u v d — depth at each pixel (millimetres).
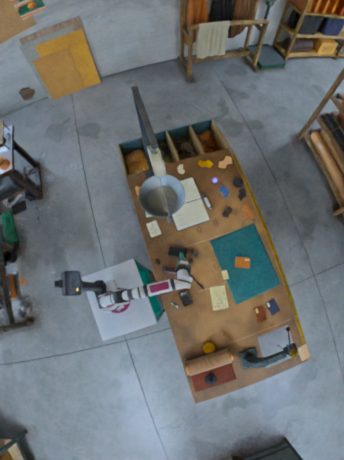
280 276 1539
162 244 1627
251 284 1536
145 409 2097
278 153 2712
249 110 2883
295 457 1596
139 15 2355
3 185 2224
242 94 2956
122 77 3119
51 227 2603
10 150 2009
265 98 2932
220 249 1602
